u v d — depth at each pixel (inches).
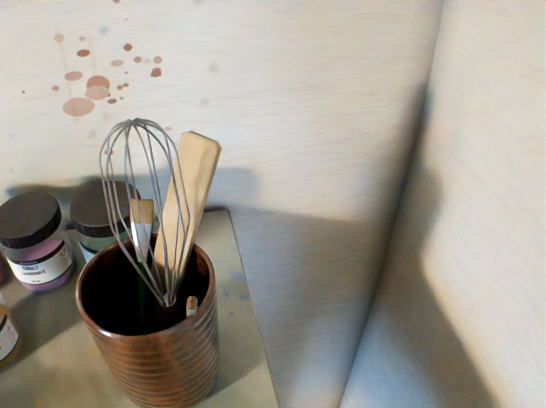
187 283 16.02
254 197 25.05
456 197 21.82
